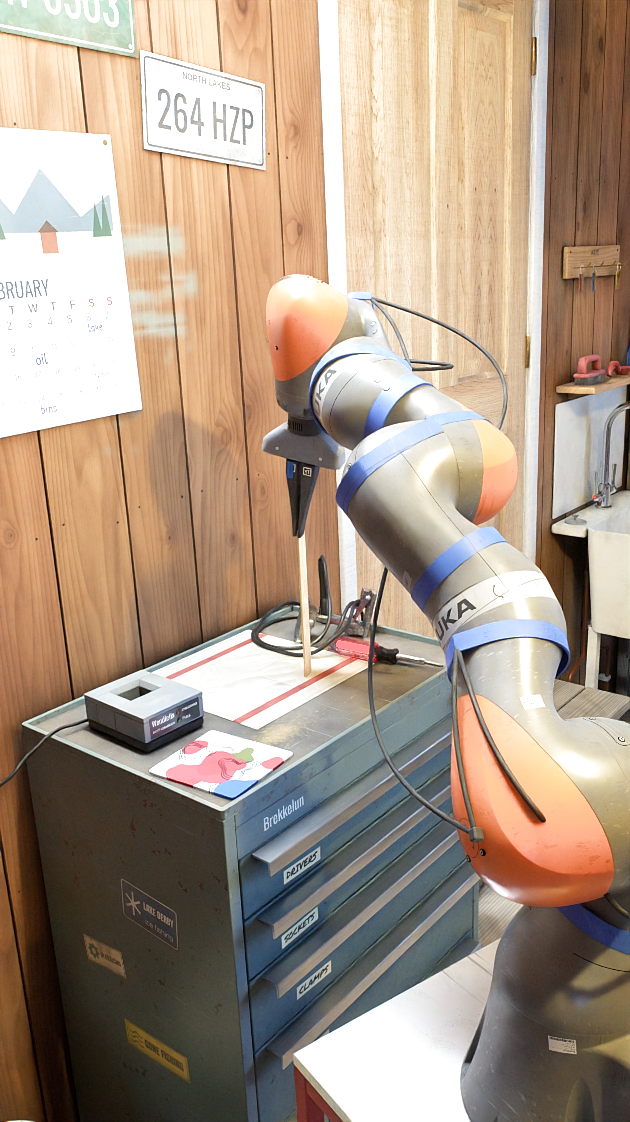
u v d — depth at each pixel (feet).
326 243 6.566
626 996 3.079
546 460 9.687
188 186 5.554
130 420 5.492
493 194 8.157
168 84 5.320
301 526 5.299
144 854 4.700
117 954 5.115
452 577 3.375
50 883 5.388
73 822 5.053
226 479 6.173
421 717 5.425
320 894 4.715
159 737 4.851
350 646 5.834
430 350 7.833
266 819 4.469
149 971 4.957
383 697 5.327
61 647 5.364
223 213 5.796
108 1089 5.592
